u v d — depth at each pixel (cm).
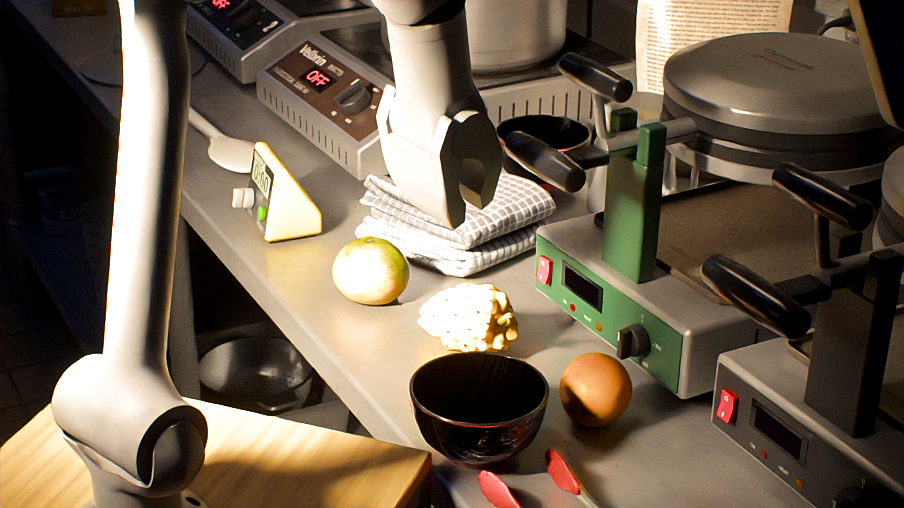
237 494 113.3
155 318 100.1
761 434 117.1
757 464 121.4
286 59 195.9
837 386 109.6
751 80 129.2
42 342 320.0
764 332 129.0
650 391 132.0
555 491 118.2
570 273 139.3
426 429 118.5
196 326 273.8
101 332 275.6
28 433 121.4
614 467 121.2
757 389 116.8
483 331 133.6
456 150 118.9
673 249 138.6
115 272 99.1
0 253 360.7
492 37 178.9
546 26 182.0
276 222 158.9
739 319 126.8
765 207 147.0
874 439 109.2
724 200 148.7
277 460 117.4
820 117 124.3
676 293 130.8
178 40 95.5
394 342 140.6
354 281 144.3
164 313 100.7
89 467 104.6
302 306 147.4
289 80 191.1
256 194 162.9
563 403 125.5
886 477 104.9
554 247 141.2
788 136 125.5
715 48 137.4
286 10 208.5
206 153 185.0
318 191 173.7
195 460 101.7
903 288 135.8
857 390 107.6
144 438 98.8
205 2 222.7
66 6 238.3
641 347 129.3
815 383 112.0
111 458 101.8
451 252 151.8
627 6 208.1
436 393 125.5
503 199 154.5
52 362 312.0
